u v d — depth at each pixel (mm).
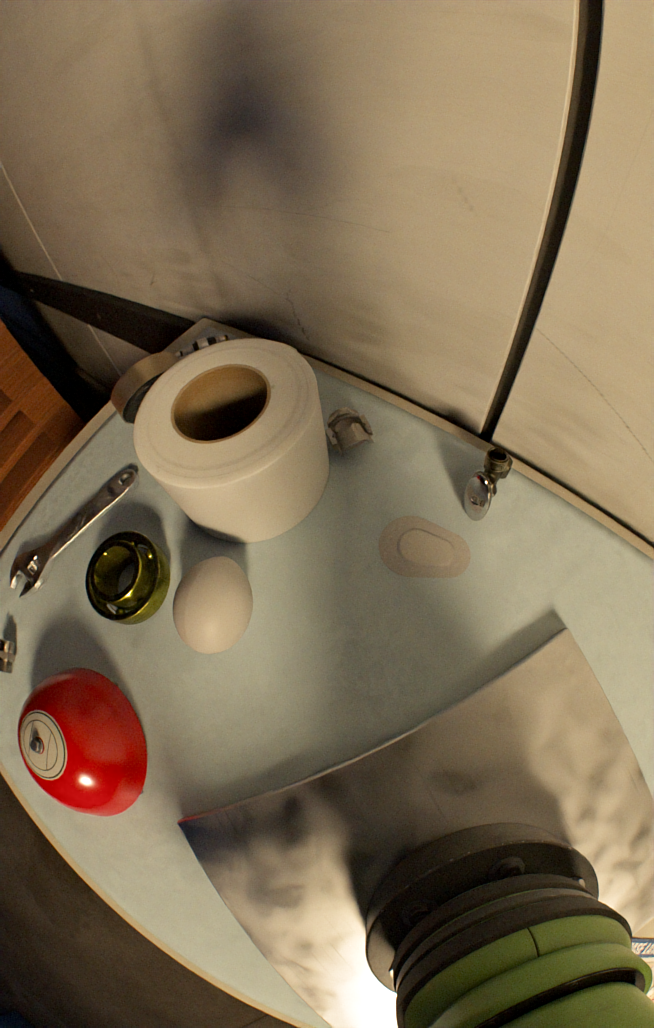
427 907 152
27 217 574
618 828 186
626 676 261
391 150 195
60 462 414
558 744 234
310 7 93
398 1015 68
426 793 231
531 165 152
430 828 217
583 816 200
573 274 200
